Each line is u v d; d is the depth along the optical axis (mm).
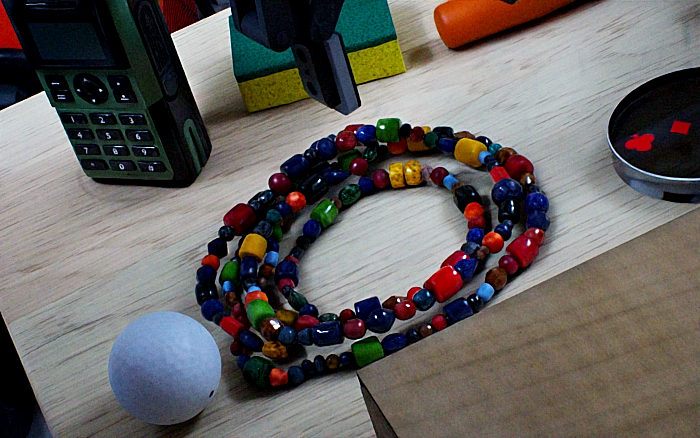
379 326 568
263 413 571
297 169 653
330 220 643
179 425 577
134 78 653
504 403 453
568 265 592
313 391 573
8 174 741
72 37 646
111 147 686
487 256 594
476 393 459
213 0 2584
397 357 479
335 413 562
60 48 653
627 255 489
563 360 460
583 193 623
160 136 675
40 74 672
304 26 577
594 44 703
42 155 746
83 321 639
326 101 600
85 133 686
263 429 564
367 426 552
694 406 434
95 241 681
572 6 732
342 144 660
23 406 1857
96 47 645
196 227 670
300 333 576
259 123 721
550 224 614
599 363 456
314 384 576
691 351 450
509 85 695
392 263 619
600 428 436
